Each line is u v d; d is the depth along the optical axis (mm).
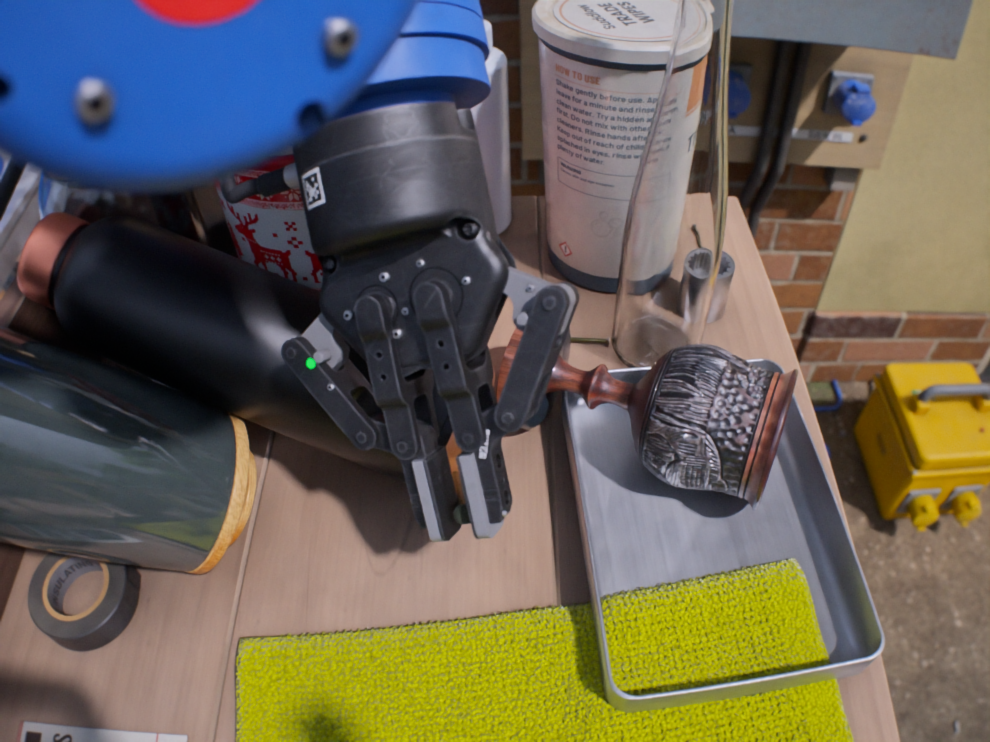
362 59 129
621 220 470
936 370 1294
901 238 1275
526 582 382
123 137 109
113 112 106
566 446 439
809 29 720
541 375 279
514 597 376
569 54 395
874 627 323
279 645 353
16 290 407
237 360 344
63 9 90
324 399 309
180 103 112
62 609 369
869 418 1383
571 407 453
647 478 417
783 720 316
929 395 1195
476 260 277
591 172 448
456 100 294
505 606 373
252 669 341
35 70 93
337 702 334
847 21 707
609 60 380
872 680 331
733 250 556
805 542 382
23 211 857
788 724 315
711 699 320
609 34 386
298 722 327
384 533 404
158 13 100
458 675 343
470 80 266
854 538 1316
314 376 308
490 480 298
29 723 323
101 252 330
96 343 343
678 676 333
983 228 1242
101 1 93
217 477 343
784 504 400
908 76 1021
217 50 111
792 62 966
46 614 348
